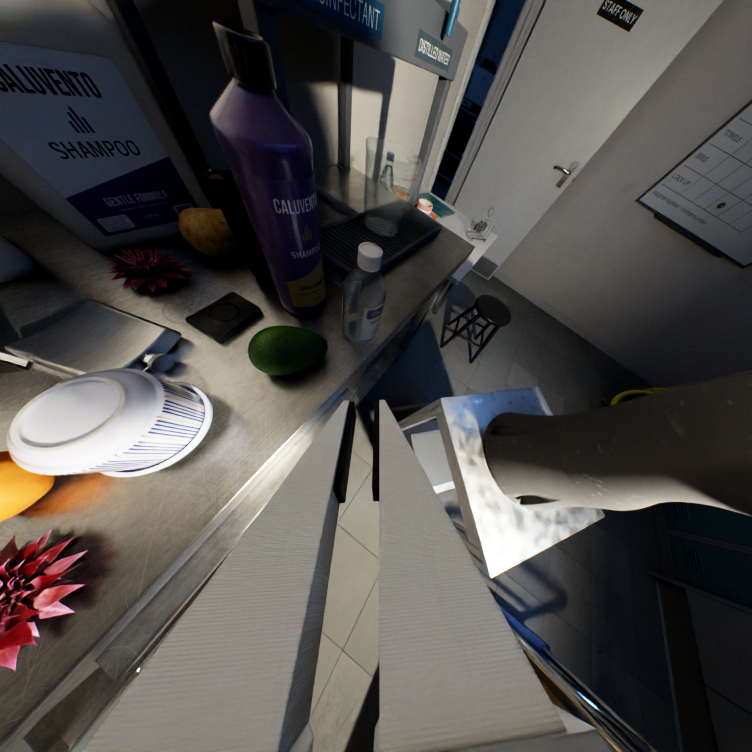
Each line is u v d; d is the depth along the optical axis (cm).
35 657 12.9
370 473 101.6
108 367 19.7
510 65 121.6
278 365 22.5
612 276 178.7
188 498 18.7
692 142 116.6
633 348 207.4
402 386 131.1
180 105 31.0
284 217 18.7
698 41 97.8
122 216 26.0
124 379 14.6
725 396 17.9
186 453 18.4
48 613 13.3
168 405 15.9
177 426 16.8
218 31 11.2
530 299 232.5
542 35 108.0
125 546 16.2
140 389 14.8
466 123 278.4
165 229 30.2
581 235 172.1
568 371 189.6
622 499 26.0
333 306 34.8
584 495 30.4
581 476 29.5
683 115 112.7
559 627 91.9
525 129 135.4
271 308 31.2
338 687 66.8
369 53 52.0
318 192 52.1
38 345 18.9
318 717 62.9
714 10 84.6
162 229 29.9
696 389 20.2
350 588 79.5
